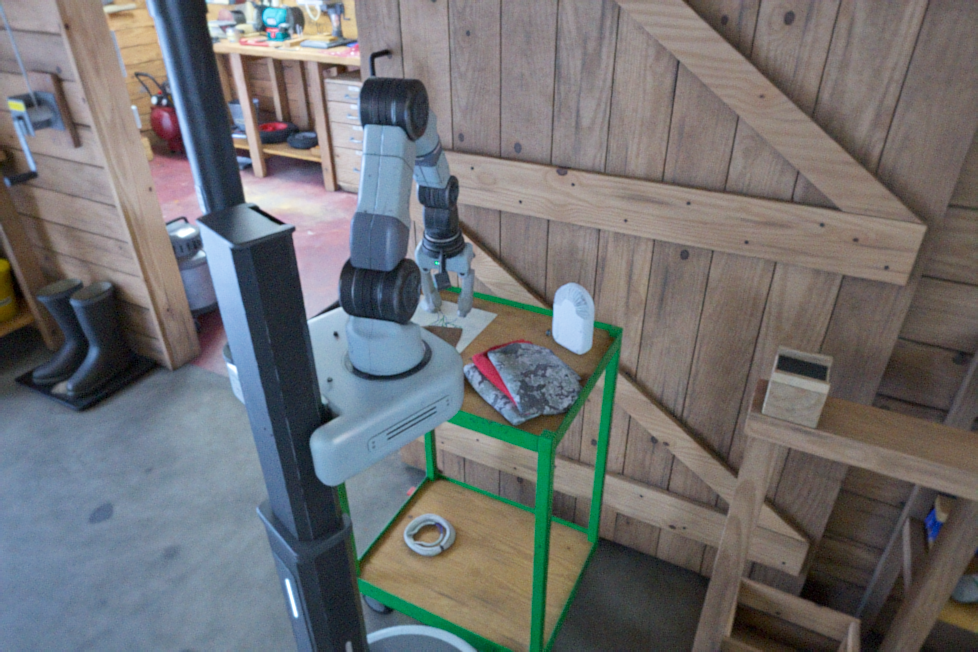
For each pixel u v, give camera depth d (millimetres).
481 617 1525
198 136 721
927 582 1174
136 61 5062
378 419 784
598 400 1671
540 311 1459
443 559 1665
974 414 1261
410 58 1456
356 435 765
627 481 1733
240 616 1704
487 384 1201
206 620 1695
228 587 1779
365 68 1521
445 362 870
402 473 2148
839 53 1089
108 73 2124
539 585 1279
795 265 1286
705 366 1483
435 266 1053
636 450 1691
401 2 1403
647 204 1342
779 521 1568
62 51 2032
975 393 1242
